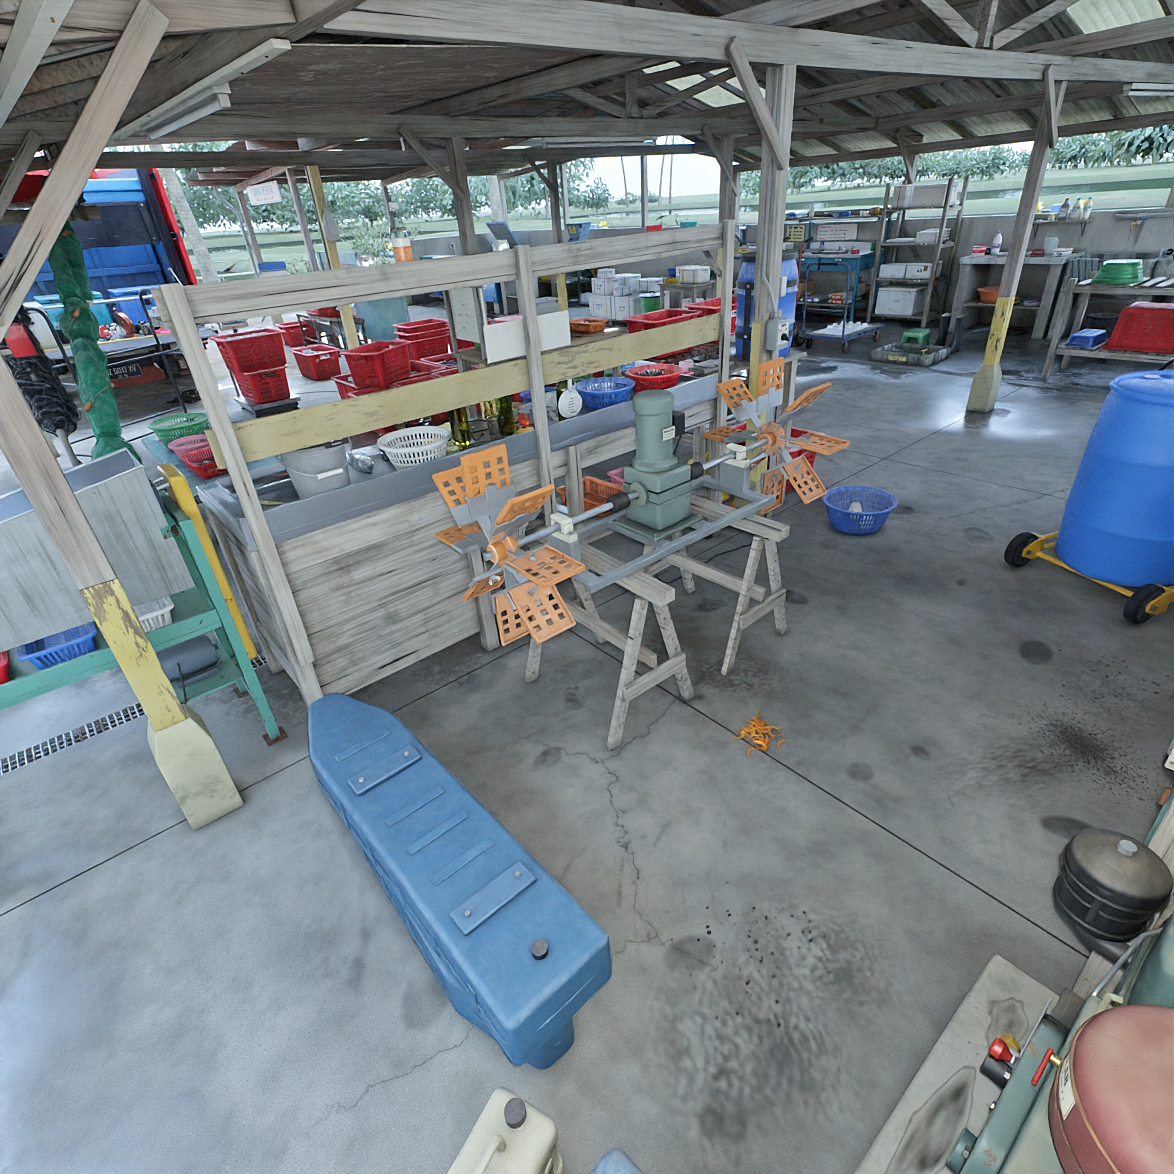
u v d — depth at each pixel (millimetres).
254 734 2625
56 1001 1778
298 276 1984
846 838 2036
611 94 8283
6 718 2822
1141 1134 714
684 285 8778
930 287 8285
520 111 8773
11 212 4741
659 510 2402
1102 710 2443
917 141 8260
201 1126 1511
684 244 2917
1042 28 5429
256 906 1970
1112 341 5713
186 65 2384
